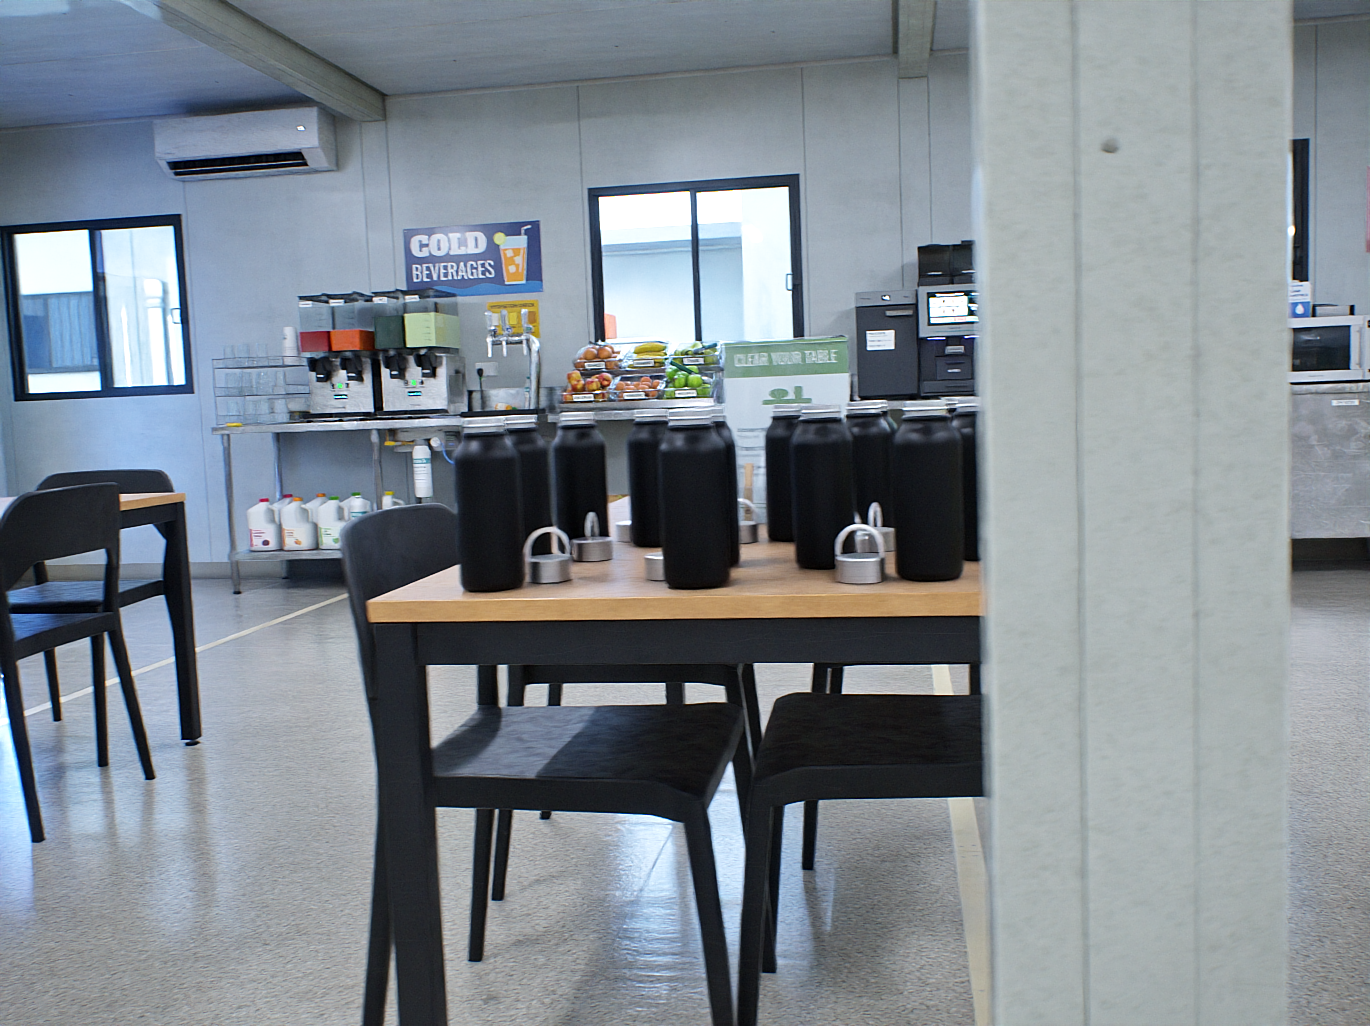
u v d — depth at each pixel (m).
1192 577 0.645
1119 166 0.631
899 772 1.640
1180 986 0.665
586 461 1.691
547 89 6.832
